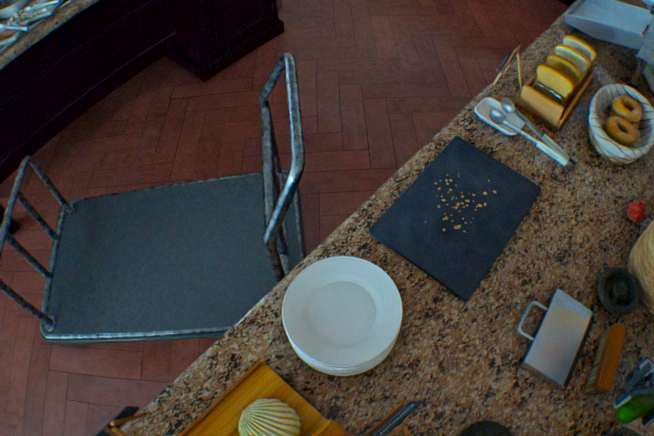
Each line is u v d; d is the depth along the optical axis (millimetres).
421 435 697
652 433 642
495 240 888
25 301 1293
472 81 2532
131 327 1461
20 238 2019
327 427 608
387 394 741
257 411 656
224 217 1703
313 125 2351
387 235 903
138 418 686
